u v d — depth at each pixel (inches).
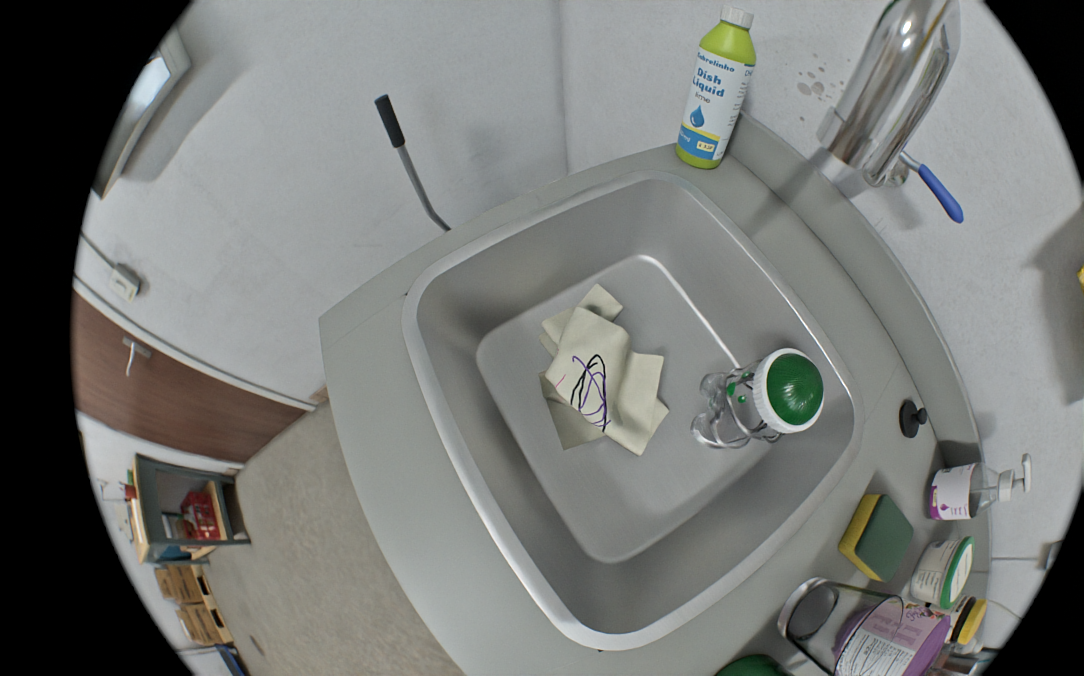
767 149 11.60
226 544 19.55
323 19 6.79
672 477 12.80
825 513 7.30
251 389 26.86
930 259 6.85
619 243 15.60
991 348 4.39
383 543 7.03
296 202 17.89
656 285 16.55
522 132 28.43
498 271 12.41
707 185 12.75
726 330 14.50
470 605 6.46
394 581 31.77
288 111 10.99
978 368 5.27
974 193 3.41
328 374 9.20
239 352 22.18
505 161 30.72
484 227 11.63
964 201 4.06
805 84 8.07
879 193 8.06
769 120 11.22
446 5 12.12
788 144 10.63
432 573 6.81
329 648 21.52
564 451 13.30
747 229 11.74
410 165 19.61
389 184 24.21
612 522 12.05
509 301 14.44
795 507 7.50
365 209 24.49
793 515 7.29
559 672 5.52
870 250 9.22
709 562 7.86
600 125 24.85
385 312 10.19
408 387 9.12
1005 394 3.55
